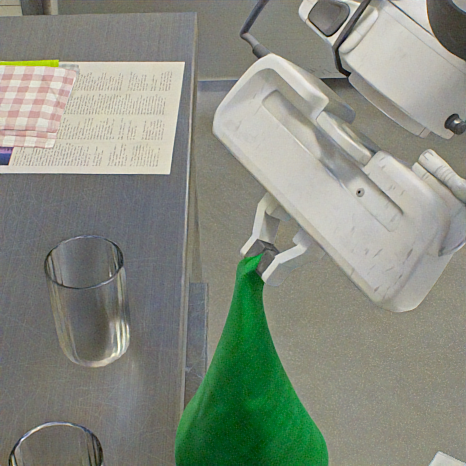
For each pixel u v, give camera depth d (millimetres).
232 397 807
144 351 1006
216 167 2577
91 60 1364
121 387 976
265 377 802
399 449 1968
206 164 2587
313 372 2107
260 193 2503
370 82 704
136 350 1008
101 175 1197
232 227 2420
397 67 697
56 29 1420
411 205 698
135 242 1116
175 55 1367
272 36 2658
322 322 2202
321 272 2308
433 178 709
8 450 929
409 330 2179
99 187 1182
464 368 2103
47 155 1224
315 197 742
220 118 803
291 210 751
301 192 749
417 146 2612
